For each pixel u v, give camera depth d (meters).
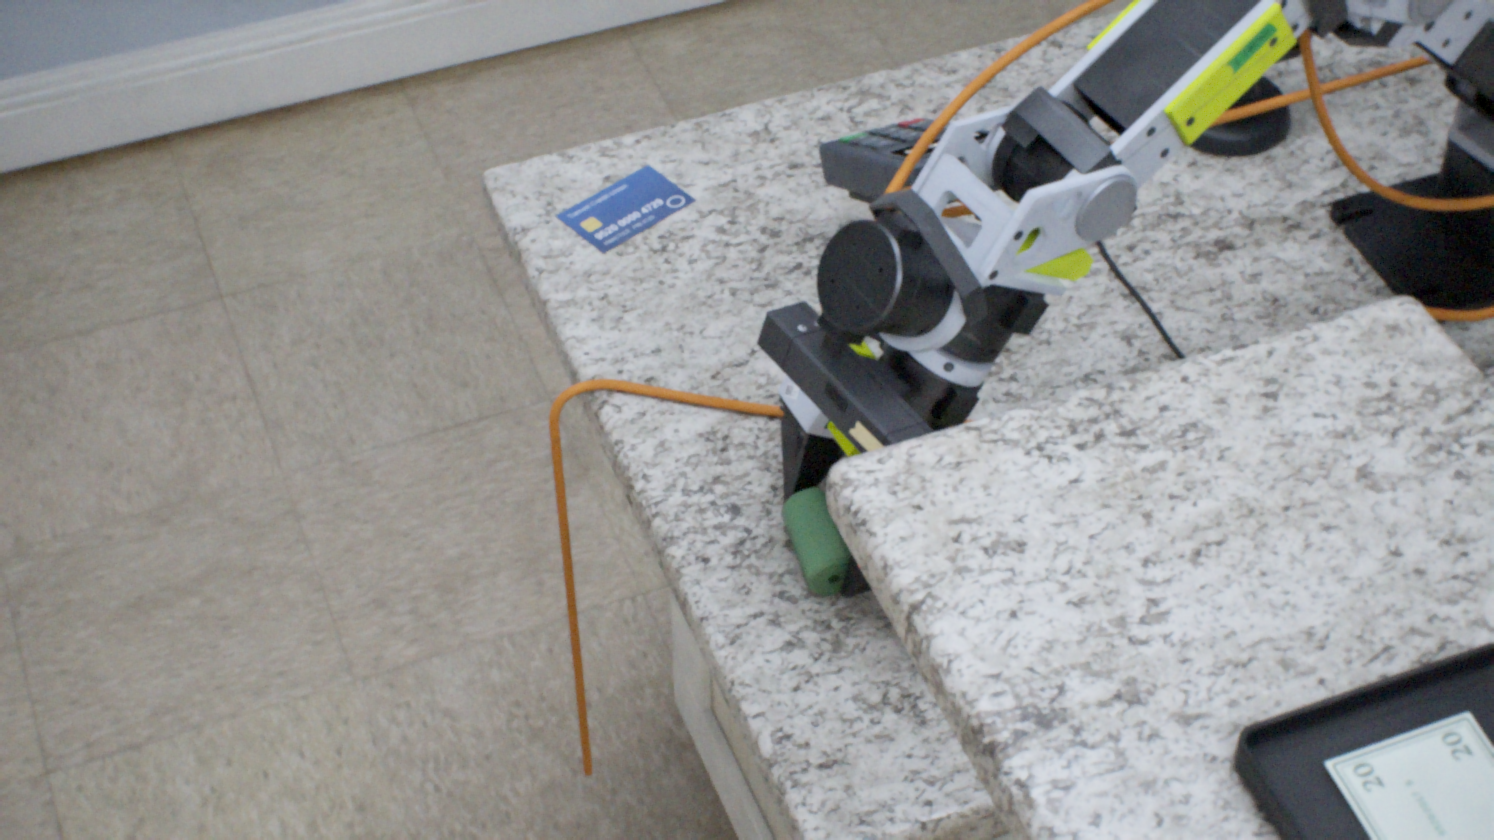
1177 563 0.990
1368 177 1.436
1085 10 1.351
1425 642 0.959
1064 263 1.311
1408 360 1.075
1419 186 1.632
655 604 2.369
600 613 2.362
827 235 1.617
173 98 2.879
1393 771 0.905
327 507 2.467
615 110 2.939
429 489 2.484
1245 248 1.604
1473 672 0.940
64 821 2.189
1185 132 1.265
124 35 2.808
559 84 2.977
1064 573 0.987
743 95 2.958
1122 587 0.981
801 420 1.392
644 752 2.239
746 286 1.581
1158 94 1.257
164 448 2.530
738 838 2.169
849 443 1.338
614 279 1.587
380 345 2.641
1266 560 0.991
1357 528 1.003
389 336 2.651
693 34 3.050
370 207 2.811
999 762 0.922
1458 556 0.991
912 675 1.345
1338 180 1.654
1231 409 1.054
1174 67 1.259
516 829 2.179
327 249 2.758
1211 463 1.031
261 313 2.680
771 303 1.569
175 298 2.700
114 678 2.308
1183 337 1.542
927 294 1.246
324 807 2.198
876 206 1.277
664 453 1.472
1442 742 0.914
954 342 1.302
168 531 2.445
